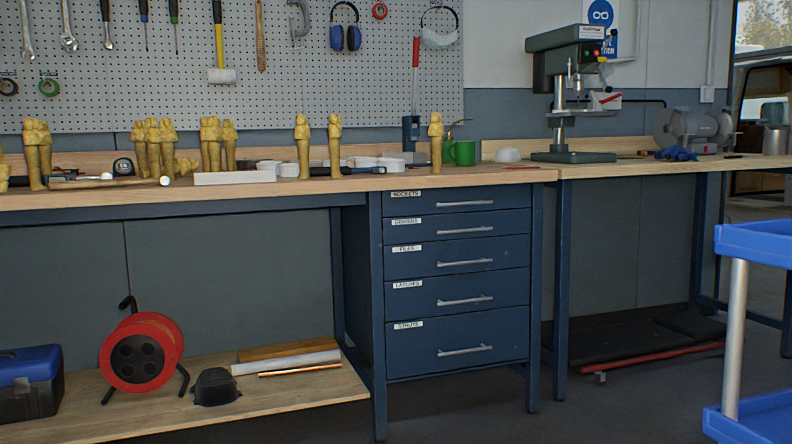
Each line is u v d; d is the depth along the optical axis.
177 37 2.218
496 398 2.336
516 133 2.748
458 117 2.620
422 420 2.172
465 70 2.624
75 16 2.104
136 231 2.293
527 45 2.604
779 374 2.502
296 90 2.383
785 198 7.676
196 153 2.302
